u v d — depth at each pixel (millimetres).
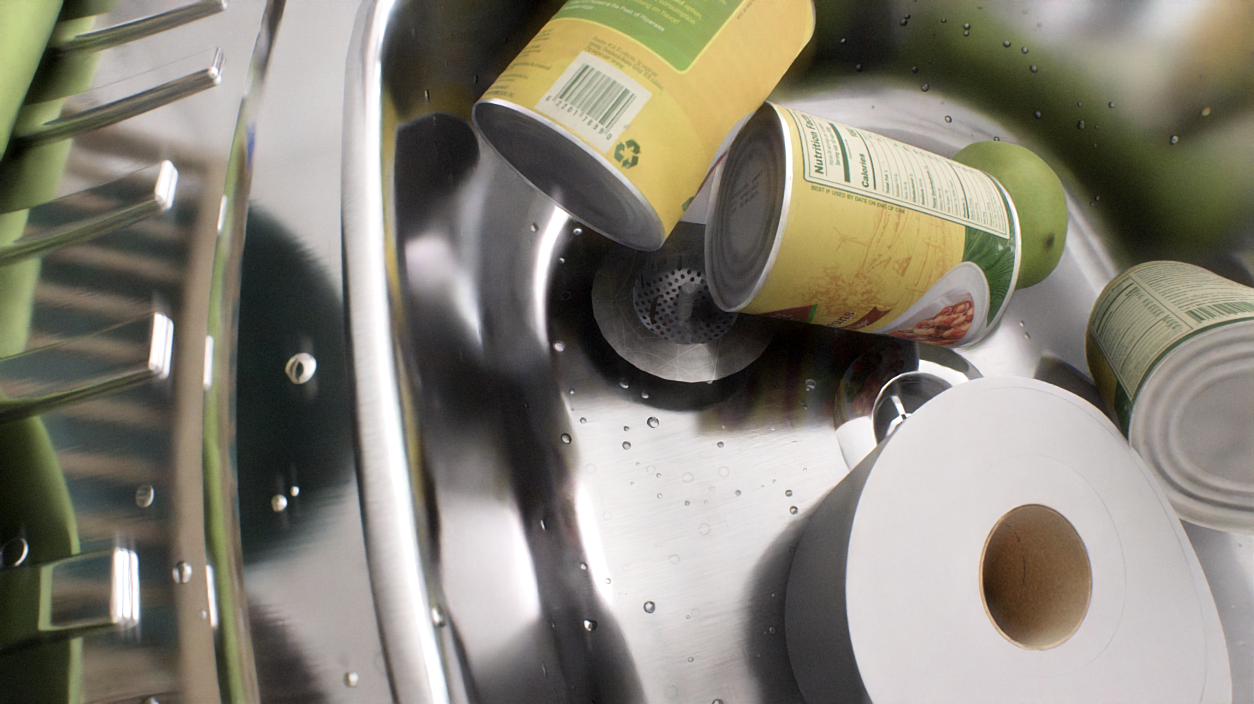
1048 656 145
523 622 136
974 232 201
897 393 269
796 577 208
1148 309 189
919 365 261
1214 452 160
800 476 239
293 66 127
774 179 202
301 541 80
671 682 203
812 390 256
